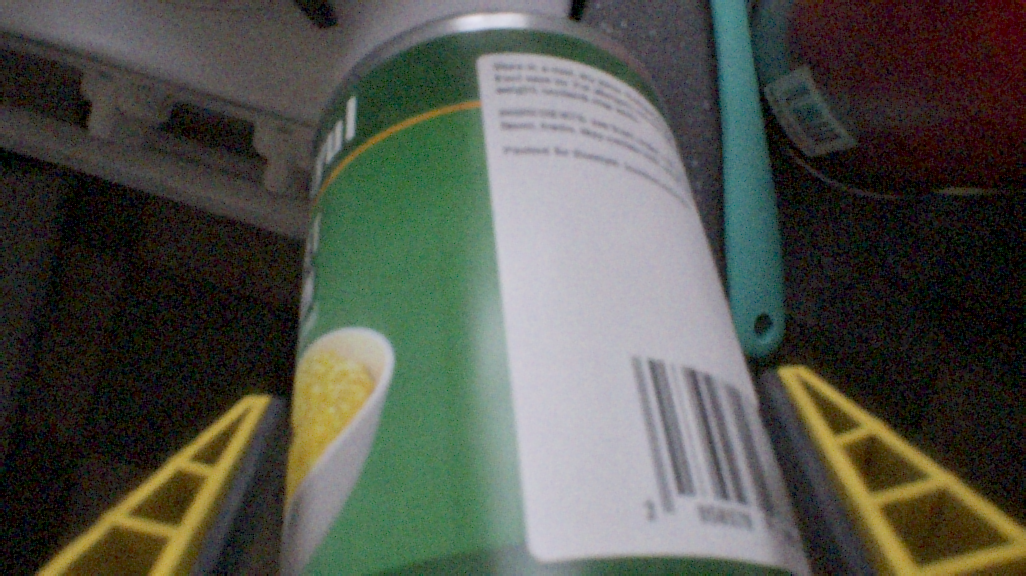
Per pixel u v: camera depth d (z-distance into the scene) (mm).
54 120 380
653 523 85
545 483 86
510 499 85
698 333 108
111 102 309
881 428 81
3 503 1220
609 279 105
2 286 961
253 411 94
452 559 83
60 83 1001
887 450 79
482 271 104
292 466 111
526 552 82
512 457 88
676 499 88
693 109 260
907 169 205
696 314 110
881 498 71
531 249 106
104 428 1208
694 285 115
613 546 82
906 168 205
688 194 136
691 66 259
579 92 129
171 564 71
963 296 264
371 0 245
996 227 262
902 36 160
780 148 260
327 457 101
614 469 88
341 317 112
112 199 1178
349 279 115
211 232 1180
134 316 1193
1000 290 263
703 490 90
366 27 246
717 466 94
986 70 142
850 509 73
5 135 381
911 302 265
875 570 67
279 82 248
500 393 93
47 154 391
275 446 92
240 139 1168
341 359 107
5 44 377
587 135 123
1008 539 66
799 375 92
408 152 122
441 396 95
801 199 262
